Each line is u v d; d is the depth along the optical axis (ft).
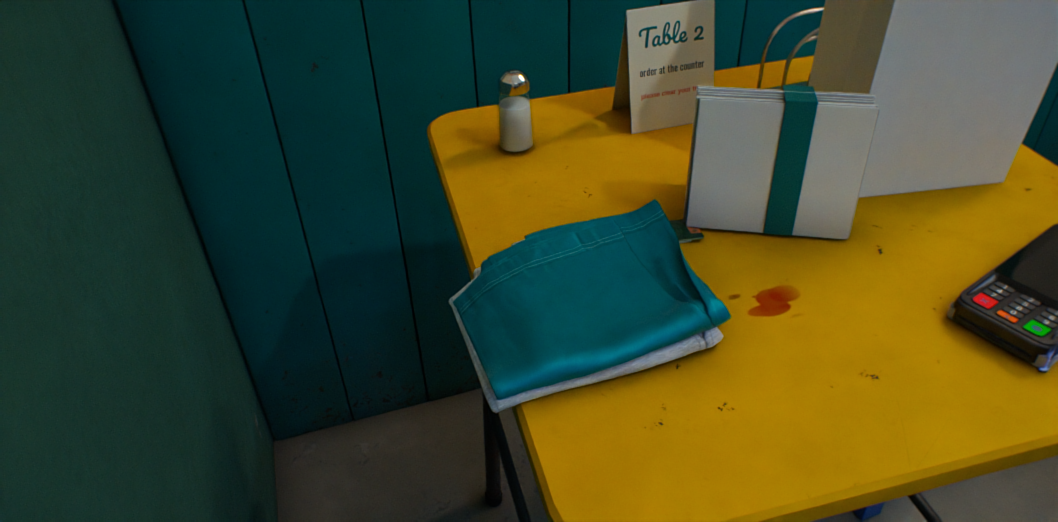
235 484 3.424
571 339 1.852
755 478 1.615
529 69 3.819
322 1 3.333
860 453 1.654
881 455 1.647
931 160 2.349
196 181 3.635
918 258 2.165
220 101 3.451
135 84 3.191
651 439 1.706
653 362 1.849
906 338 1.920
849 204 2.169
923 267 2.133
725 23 4.003
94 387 1.994
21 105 1.919
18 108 1.896
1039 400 1.747
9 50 1.919
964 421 1.710
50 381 1.735
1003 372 1.818
